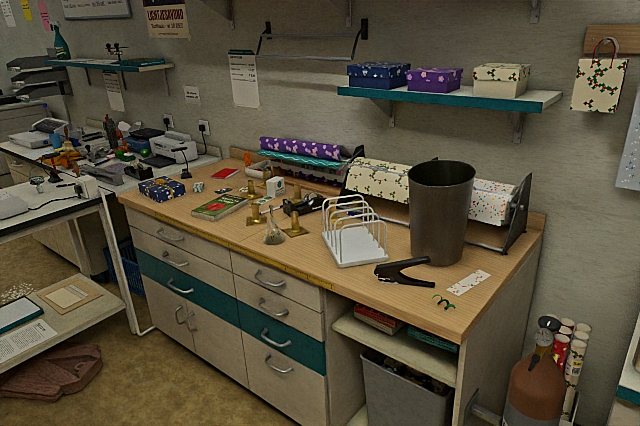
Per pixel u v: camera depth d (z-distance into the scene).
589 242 1.609
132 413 2.130
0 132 3.814
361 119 2.045
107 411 2.148
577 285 1.688
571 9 1.407
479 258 1.521
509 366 1.780
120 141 3.261
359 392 1.923
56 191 2.368
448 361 1.425
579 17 1.401
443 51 1.703
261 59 2.308
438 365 1.411
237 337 1.994
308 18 2.038
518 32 1.521
